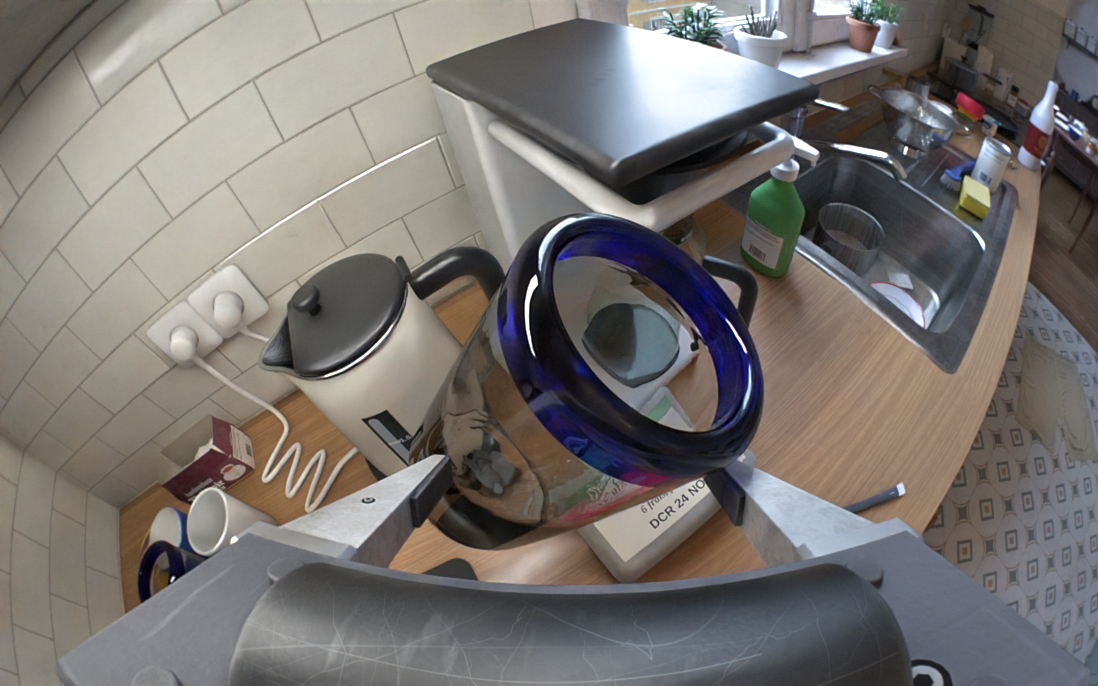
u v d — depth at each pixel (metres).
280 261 0.407
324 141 0.359
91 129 0.191
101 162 0.216
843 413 0.366
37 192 0.170
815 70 0.547
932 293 0.606
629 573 0.267
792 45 0.604
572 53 0.275
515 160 0.334
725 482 0.102
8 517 0.149
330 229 0.422
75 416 0.300
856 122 0.747
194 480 0.380
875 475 0.314
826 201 0.746
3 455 0.186
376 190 0.426
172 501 0.416
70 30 0.119
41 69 0.115
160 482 0.355
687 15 0.436
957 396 0.330
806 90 0.199
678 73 0.224
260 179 0.341
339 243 0.439
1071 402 0.784
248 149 0.316
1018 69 0.789
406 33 0.334
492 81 0.257
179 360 0.375
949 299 0.545
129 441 0.380
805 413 0.378
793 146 0.230
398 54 0.344
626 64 0.243
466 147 0.344
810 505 0.077
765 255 0.482
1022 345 1.066
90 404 0.313
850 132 0.718
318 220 0.407
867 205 0.686
